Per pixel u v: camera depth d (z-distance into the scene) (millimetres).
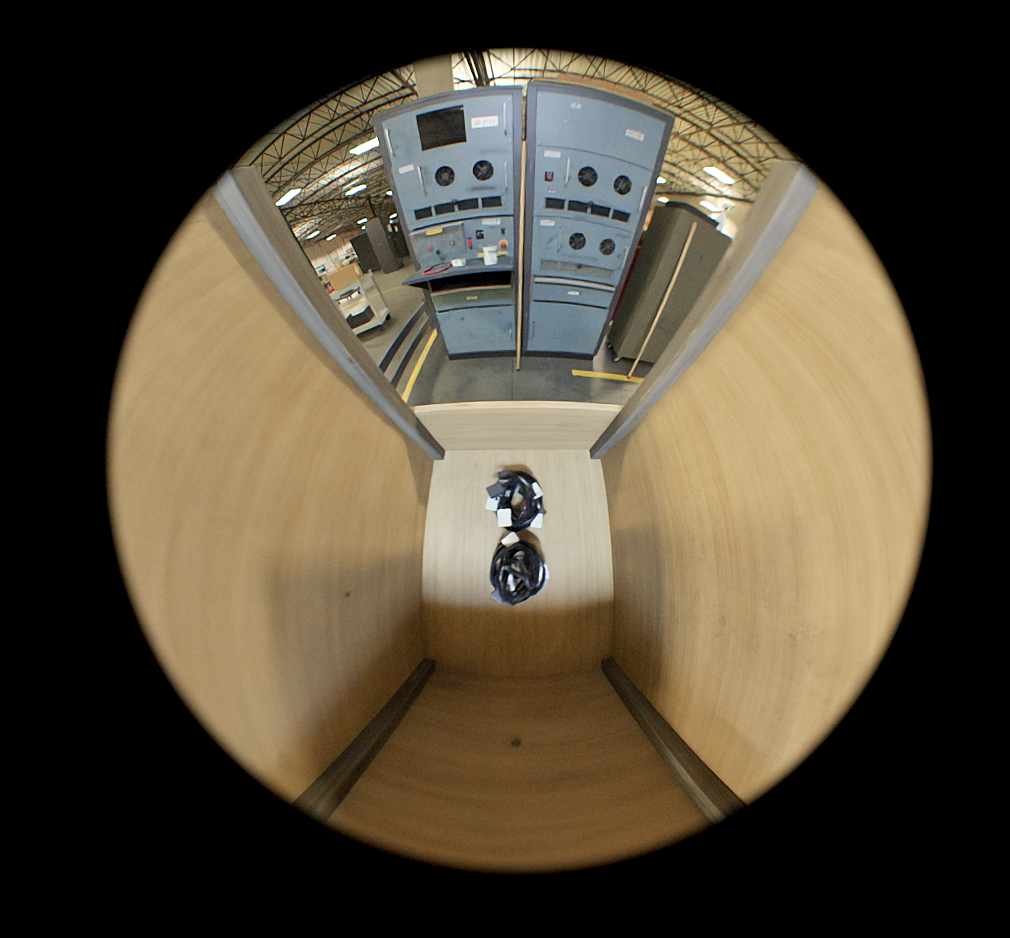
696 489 172
